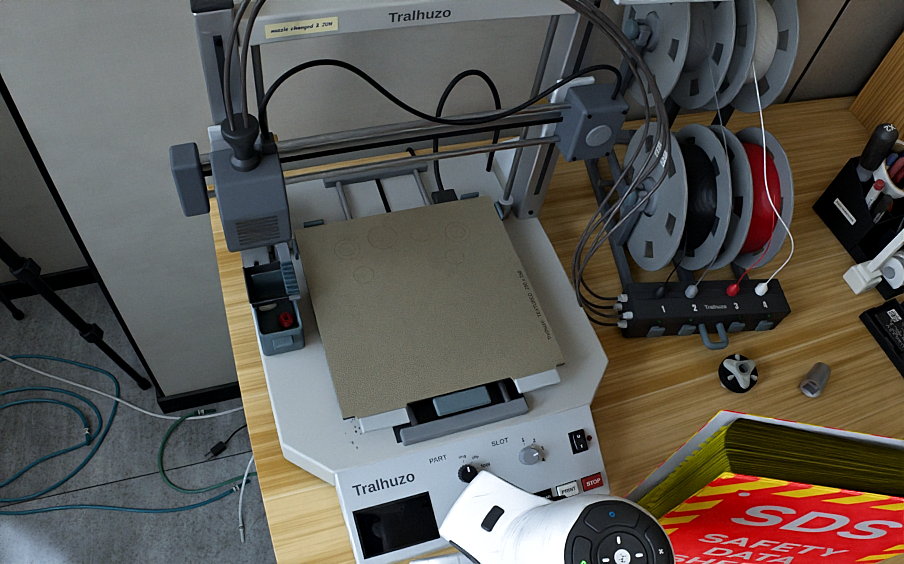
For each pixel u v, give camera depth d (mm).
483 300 786
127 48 773
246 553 1377
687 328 873
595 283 946
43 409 1490
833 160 1175
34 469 1410
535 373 740
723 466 494
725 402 862
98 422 1493
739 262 946
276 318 773
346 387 705
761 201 837
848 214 1023
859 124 1252
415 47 921
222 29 529
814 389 881
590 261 967
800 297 979
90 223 986
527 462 721
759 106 806
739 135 931
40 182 1387
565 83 665
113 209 979
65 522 1357
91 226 991
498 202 881
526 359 749
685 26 766
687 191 795
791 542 590
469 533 517
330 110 967
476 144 1073
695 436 546
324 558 698
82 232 995
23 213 1439
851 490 475
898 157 1010
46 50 736
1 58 723
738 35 816
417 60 942
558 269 864
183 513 1406
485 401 718
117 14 733
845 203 1023
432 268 803
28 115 797
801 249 1035
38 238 1517
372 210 877
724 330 885
